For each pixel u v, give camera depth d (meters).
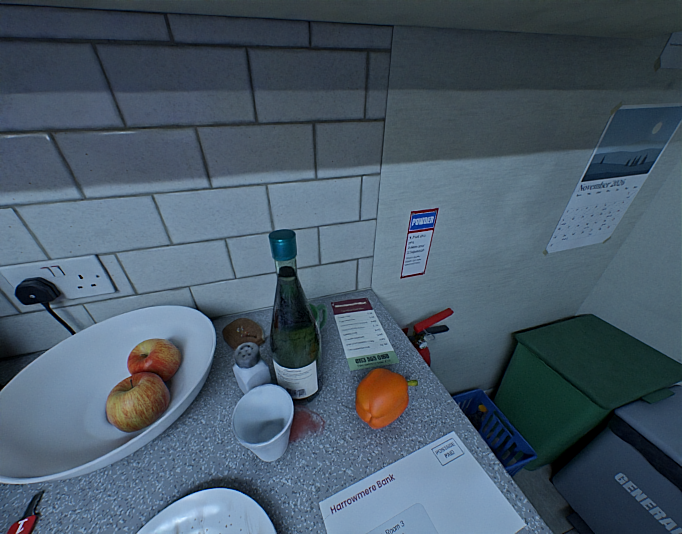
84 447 0.344
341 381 0.453
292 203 0.515
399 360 0.489
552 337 0.937
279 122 0.438
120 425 0.347
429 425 0.385
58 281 0.461
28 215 0.407
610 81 0.575
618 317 0.983
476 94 0.508
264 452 0.315
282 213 0.520
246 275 0.571
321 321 0.541
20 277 0.441
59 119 0.361
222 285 0.567
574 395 0.803
